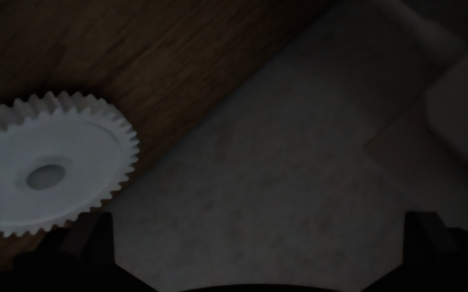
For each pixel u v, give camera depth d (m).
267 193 0.368
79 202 0.367
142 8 0.332
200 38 0.356
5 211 0.352
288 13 0.367
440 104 0.272
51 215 0.365
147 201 0.397
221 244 0.372
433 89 0.275
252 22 0.362
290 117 0.373
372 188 0.345
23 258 0.210
